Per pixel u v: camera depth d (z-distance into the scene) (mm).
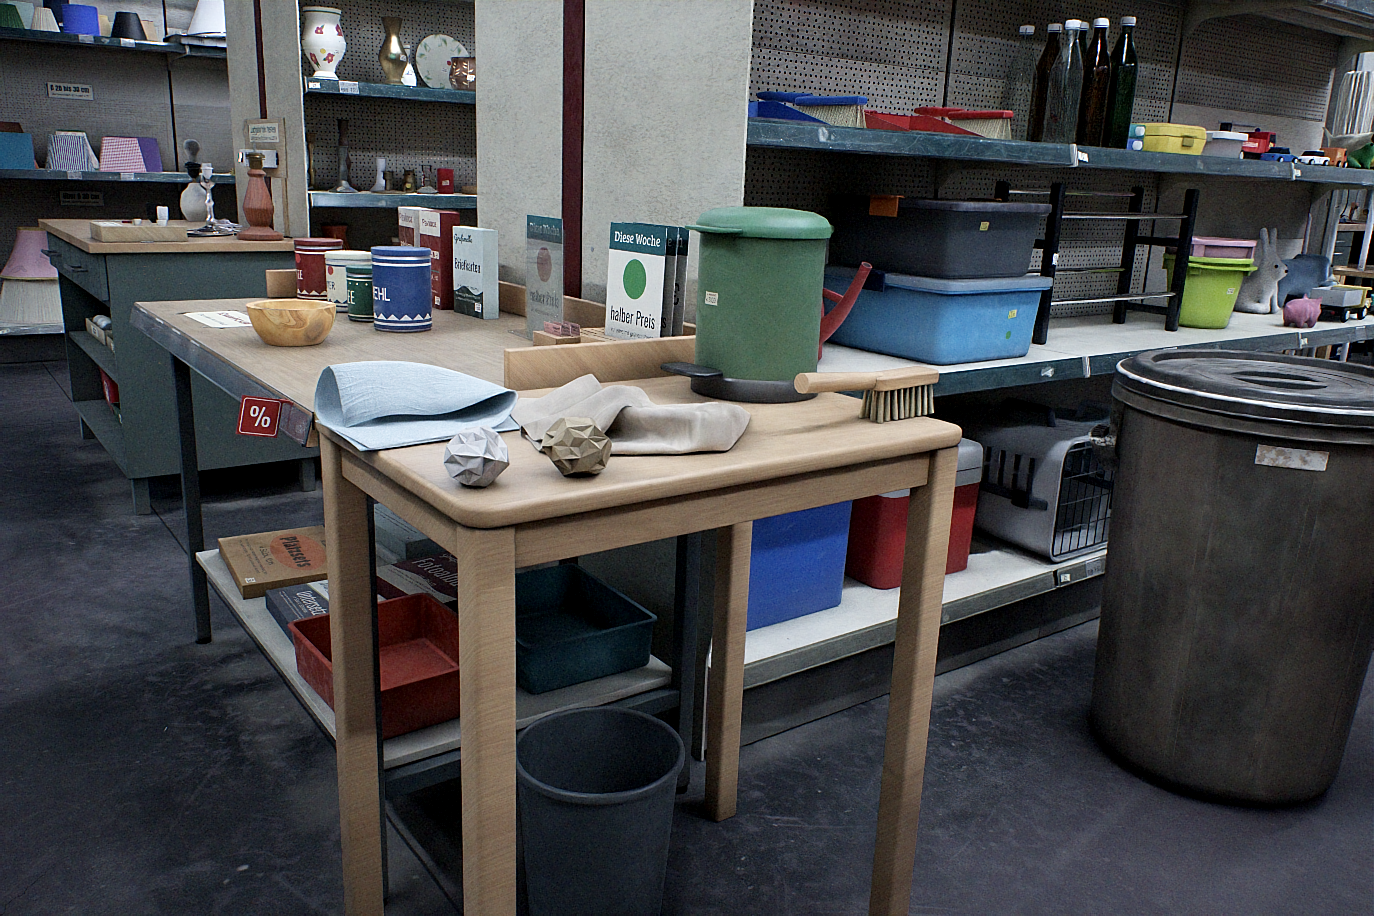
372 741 1353
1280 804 1867
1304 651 1766
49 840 1663
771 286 1359
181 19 5858
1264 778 1841
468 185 4085
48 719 2015
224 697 2123
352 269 2006
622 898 1438
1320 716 1813
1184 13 3069
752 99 2230
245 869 1614
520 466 1057
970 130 2277
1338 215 3927
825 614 2174
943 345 2141
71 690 2126
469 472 969
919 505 1326
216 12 5623
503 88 2244
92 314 3922
